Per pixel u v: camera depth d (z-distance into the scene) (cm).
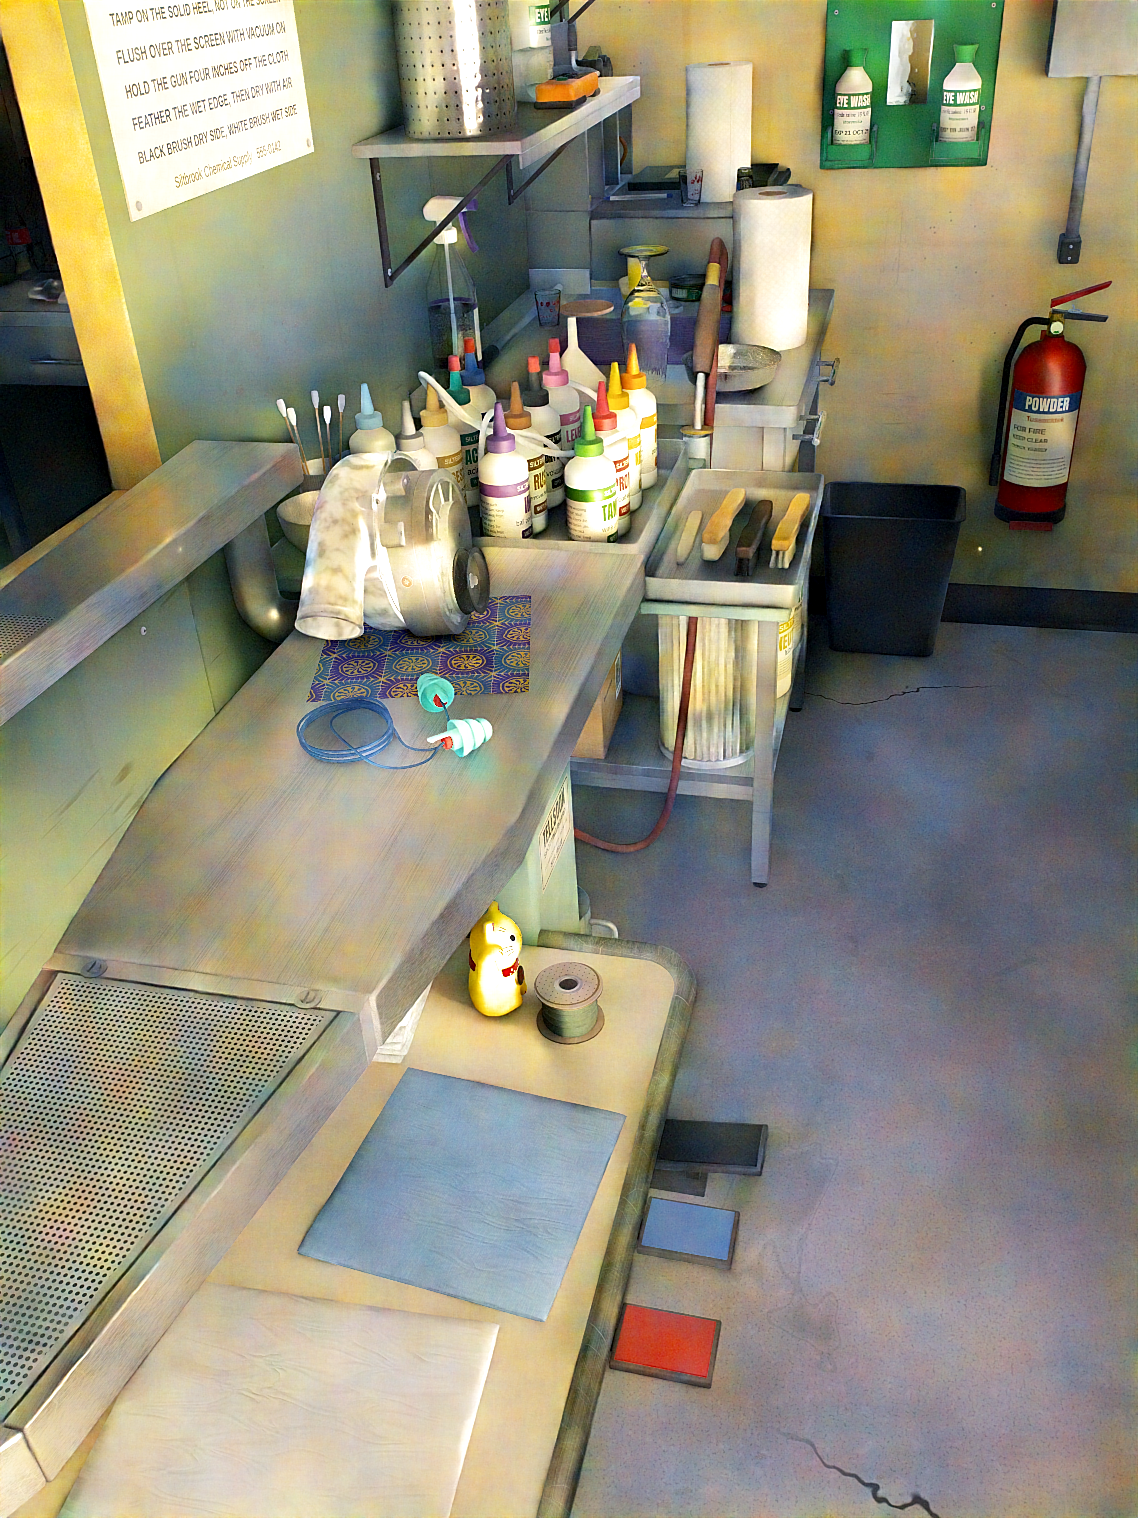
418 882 91.0
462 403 153.8
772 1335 164.5
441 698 108.1
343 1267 103.6
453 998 129.1
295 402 168.4
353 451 155.3
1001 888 236.3
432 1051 123.2
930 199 276.6
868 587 302.4
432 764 103.8
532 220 256.0
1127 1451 149.8
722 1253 163.4
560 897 143.3
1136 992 212.2
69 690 127.2
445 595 117.5
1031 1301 166.5
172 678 145.3
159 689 142.9
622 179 281.3
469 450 155.7
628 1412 157.0
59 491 336.2
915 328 291.0
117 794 136.8
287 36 157.3
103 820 134.7
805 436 206.8
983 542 312.9
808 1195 182.1
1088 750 272.8
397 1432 91.5
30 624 101.1
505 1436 91.3
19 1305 64.1
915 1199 180.6
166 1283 66.7
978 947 223.4
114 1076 76.9
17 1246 67.1
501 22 172.3
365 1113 117.1
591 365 201.5
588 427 135.7
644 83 278.3
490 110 175.6
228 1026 79.9
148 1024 80.4
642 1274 172.9
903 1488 147.7
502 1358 96.3
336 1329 98.4
